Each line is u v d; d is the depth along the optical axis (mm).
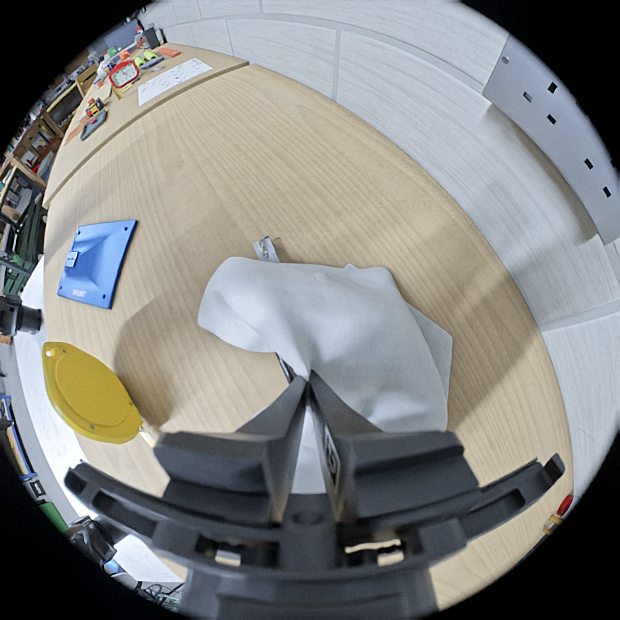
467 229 225
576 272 119
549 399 171
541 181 116
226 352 201
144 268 224
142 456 175
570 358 151
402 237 223
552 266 148
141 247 231
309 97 290
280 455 59
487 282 210
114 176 270
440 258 217
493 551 114
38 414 236
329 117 273
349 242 223
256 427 68
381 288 174
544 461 148
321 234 225
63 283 220
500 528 129
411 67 146
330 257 219
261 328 115
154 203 246
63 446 224
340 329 123
